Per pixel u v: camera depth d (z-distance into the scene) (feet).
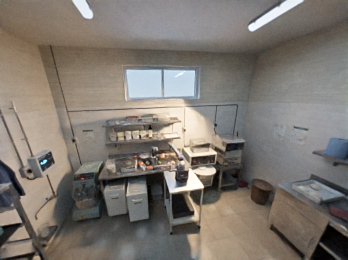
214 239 6.277
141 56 7.436
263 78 8.313
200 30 5.402
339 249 4.439
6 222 4.444
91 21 4.578
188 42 6.573
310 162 6.258
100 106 7.828
